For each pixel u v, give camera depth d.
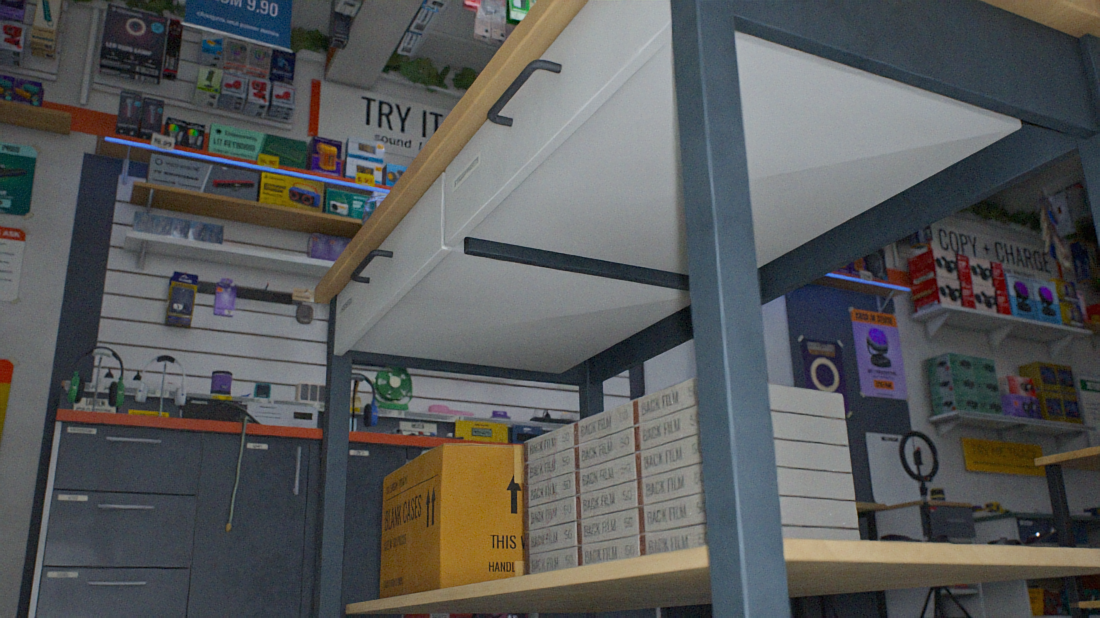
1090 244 6.712
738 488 0.763
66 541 3.093
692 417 1.004
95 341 3.756
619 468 1.107
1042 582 5.707
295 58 4.370
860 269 5.596
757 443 0.785
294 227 4.219
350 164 4.309
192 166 3.950
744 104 1.122
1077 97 1.179
